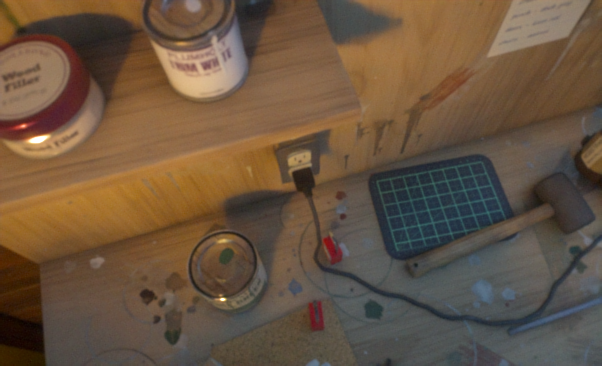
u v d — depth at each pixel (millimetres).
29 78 366
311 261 817
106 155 390
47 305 799
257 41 438
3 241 724
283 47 434
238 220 855
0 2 381
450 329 762
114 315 788
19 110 353
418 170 884
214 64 371
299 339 758
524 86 777
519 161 890
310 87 414
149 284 809
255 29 445
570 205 785
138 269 821
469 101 767
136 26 444
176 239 843
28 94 359
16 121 348
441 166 887
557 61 736
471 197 857
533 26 632
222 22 359
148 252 834
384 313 776
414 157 900
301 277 806
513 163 888
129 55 435
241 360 747
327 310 776
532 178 873
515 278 794
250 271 687
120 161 387
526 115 881
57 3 398
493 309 774
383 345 754
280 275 808
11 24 402
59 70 368
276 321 771
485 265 806
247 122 400
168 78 417
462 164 887
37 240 753
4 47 380
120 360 757
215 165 708
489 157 895
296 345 754
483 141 911
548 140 907
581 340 748
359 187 876
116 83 422
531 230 830
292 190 869
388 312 776
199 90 394
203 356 756
